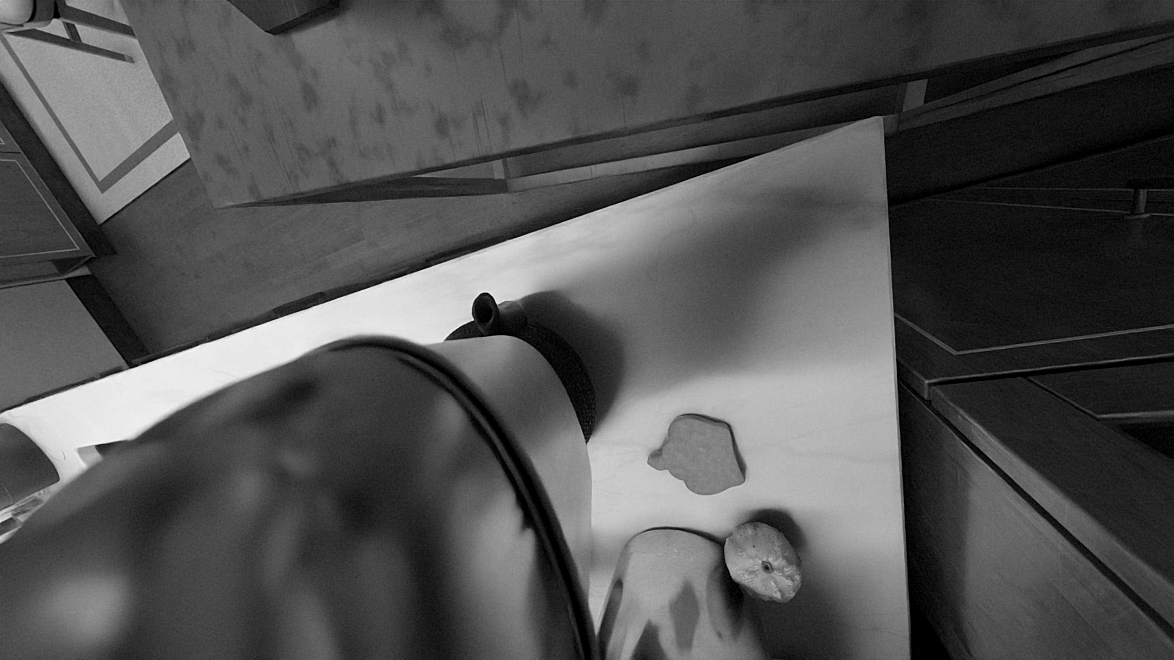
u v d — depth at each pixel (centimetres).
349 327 42.3
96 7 146.8
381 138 35.3
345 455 5.1
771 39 24.3
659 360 32.3
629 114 28.4
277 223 161.5
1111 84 77.2
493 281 34.3
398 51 31.8
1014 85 51.2
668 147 105.8
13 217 172.6
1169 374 22.0
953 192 80.5
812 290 26.6
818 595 36.8
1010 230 50.4
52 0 105.4
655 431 35.2
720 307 29.0
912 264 50.0
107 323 222.1
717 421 32.9
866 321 26.3
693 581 32.7
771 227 25.9
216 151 42.0
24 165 178.3
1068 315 29.9
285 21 32.8
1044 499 18.8
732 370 30.7
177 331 217.2
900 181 93.3
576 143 34.2
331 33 32.9
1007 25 21.1
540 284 33.0
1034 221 50.7
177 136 159.7
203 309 201.4
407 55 31.7
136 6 37.9
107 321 222.3
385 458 5.5
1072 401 22.4
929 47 22.3
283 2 32.2
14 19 103.8
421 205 136.8
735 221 26.4
